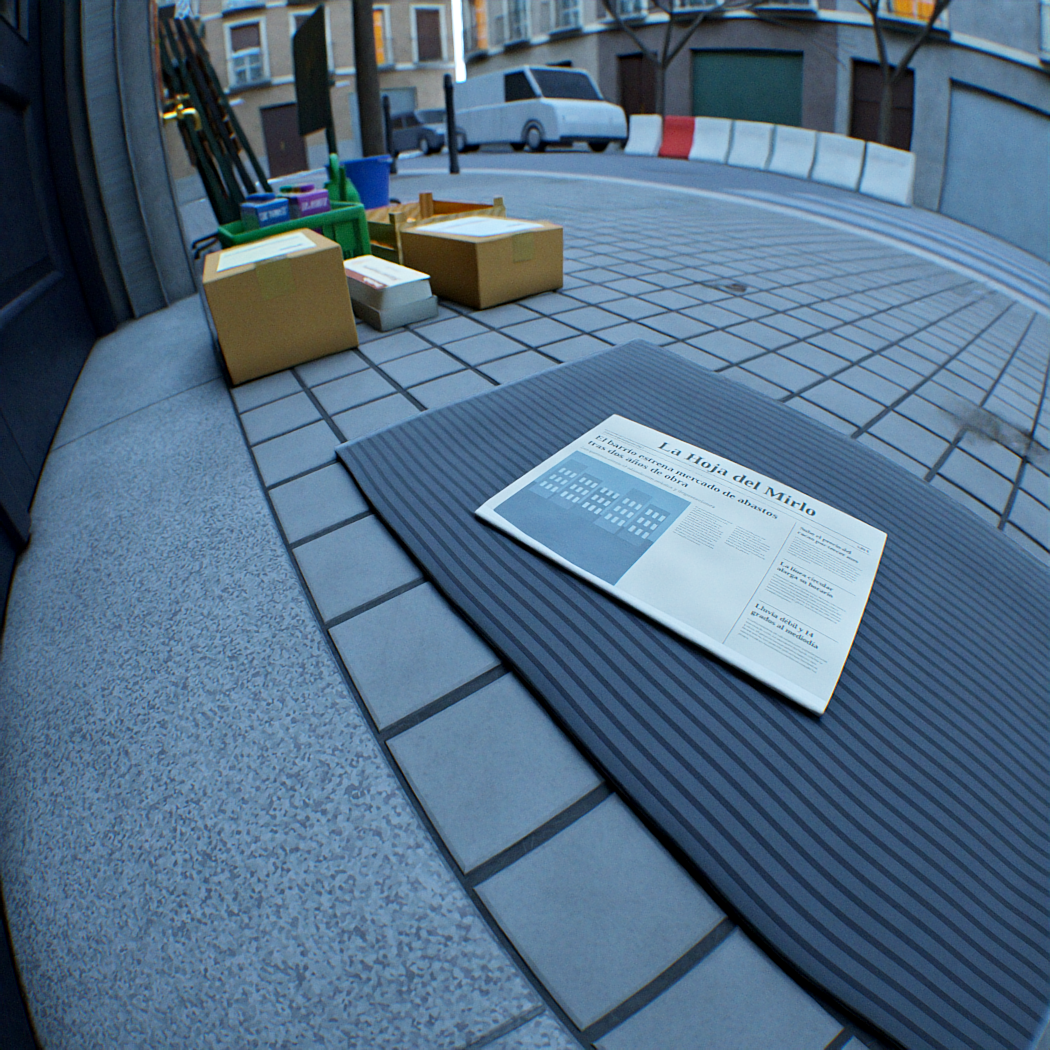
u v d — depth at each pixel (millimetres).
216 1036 138
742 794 235
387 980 178
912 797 215
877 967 145
